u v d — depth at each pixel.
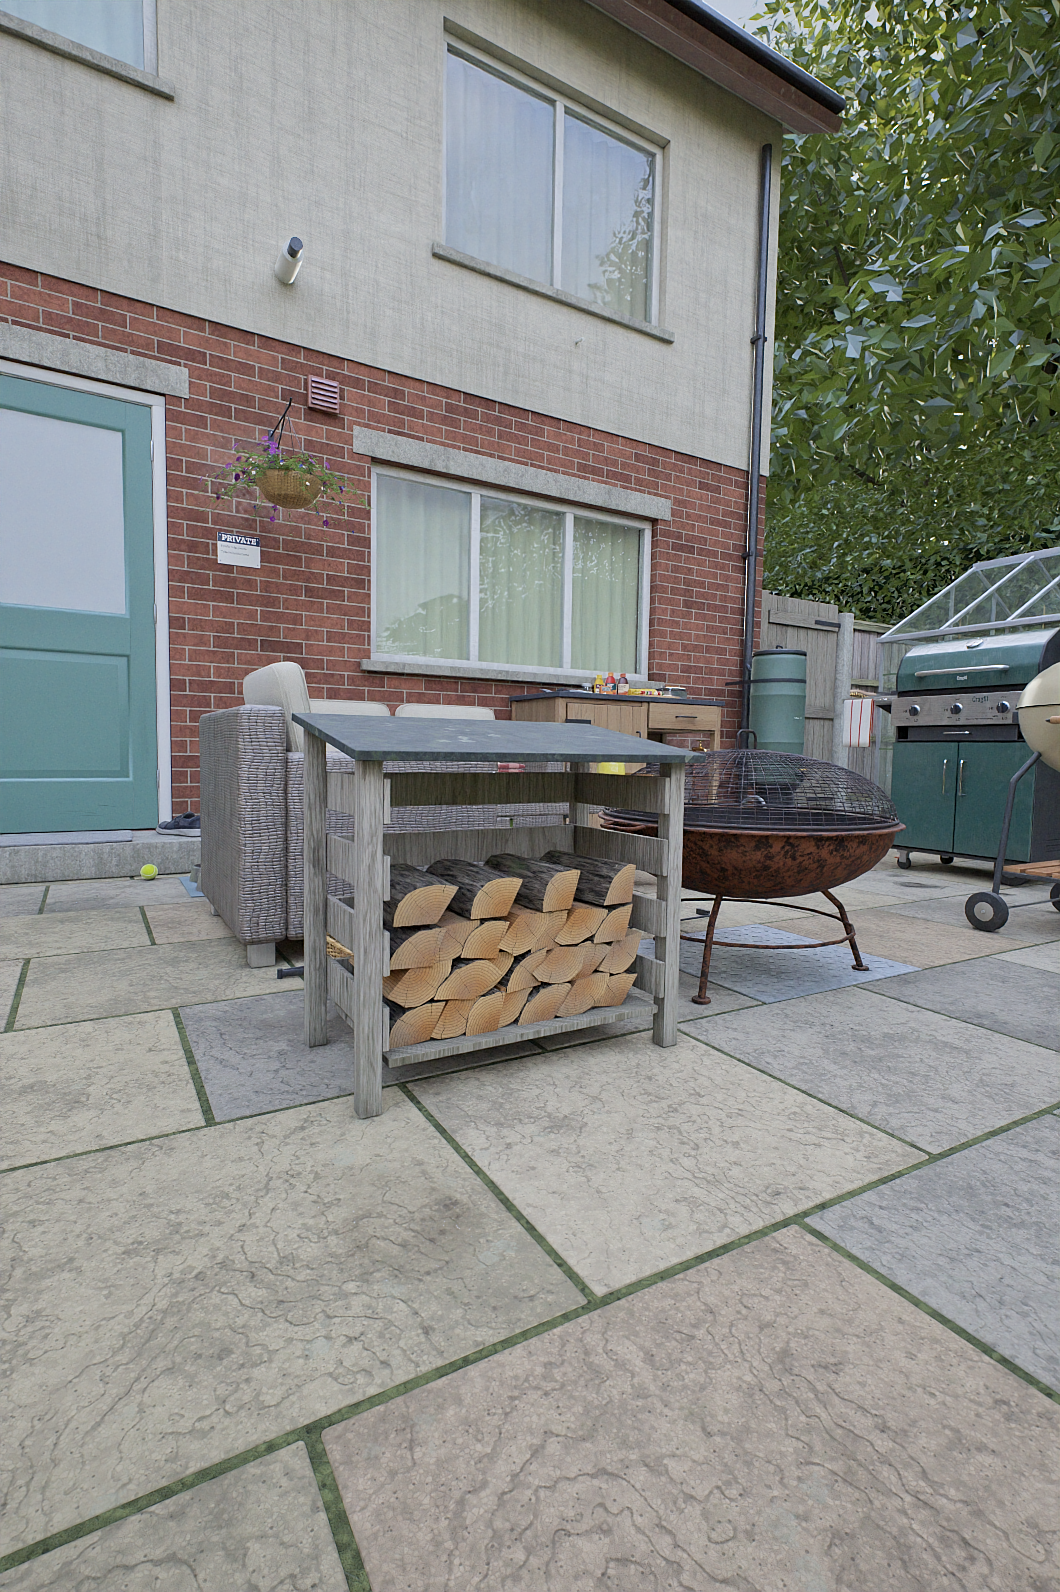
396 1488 0.601
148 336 3.575
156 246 3.558
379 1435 0.647
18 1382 0.695
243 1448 0.635
